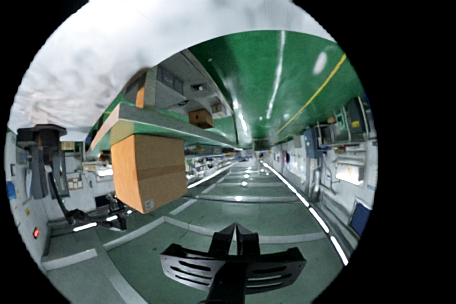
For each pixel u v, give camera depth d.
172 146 0.347
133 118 0.162
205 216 4.350
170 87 0.654
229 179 11.131
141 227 3.122
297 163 4.734
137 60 0.125
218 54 0.610
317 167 2.139
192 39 0.099
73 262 0.803
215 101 1.163
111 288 0.742
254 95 1.246
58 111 0.144
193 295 0.968
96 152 0.426
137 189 0.238
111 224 0.435
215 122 2.605
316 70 0.352
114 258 1.681
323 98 0.702
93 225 2.437
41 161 1.371
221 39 0.448
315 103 0.944
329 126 1.480
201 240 2.805
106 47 0.072
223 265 0.060
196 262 0.069
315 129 2.073
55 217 1.685
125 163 0.267
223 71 0.833
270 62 0.570
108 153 0.421
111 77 0.144
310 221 1.882
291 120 2.086
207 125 1.685
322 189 2.011
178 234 3.192
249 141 6.869
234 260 0.058
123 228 0.491
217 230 2.860
